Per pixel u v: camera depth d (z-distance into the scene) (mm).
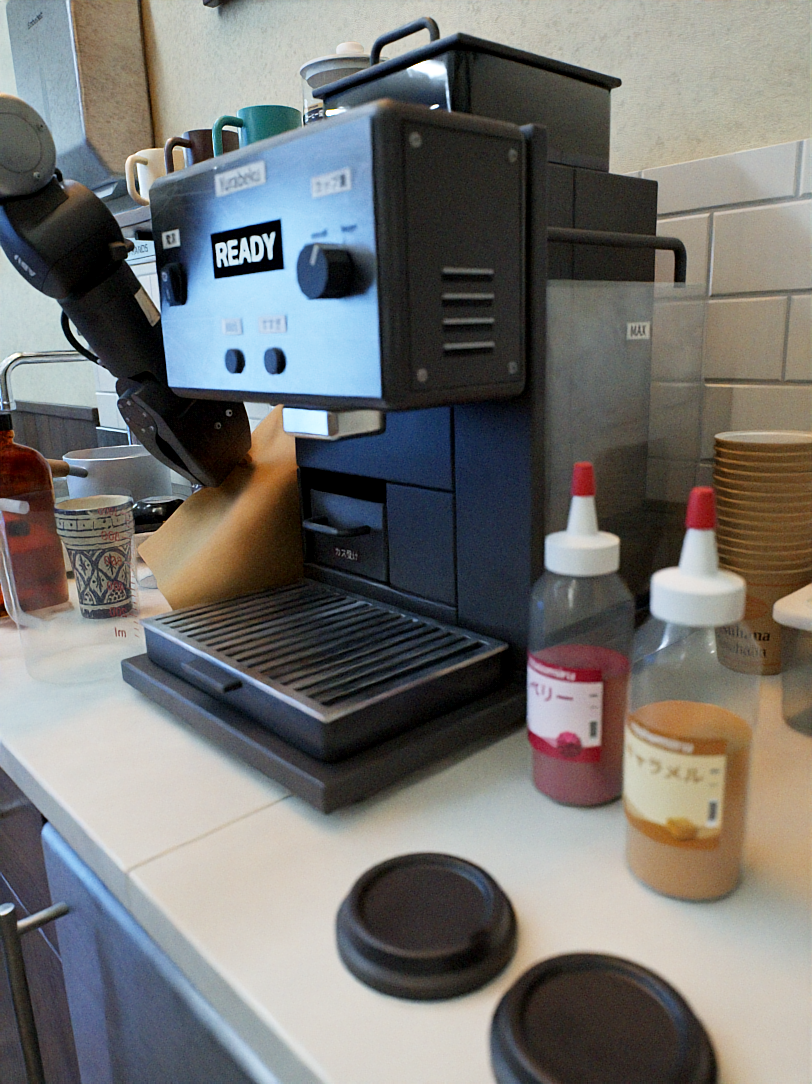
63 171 1495
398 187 441
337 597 706
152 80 1429
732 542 651
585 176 655
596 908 413
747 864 442
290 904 424
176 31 1344
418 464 637
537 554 572
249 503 751
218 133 974
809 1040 333
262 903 425
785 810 489
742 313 738
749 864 442
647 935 393
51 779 554
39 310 2029
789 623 558
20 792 661
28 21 1443
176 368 642
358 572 729
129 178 1161
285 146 489
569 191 645
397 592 687
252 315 549
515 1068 309
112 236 650
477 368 503
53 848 584
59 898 594
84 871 549
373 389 472
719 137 735
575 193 651
